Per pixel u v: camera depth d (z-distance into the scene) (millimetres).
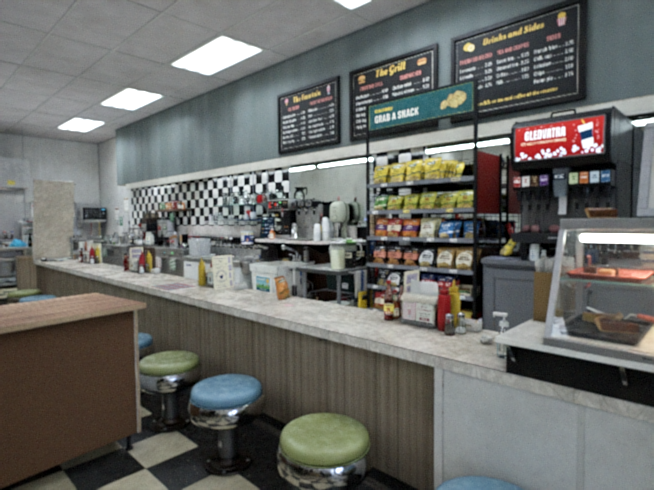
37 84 5893
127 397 2384
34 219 6083
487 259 3137
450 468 1665
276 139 5268
